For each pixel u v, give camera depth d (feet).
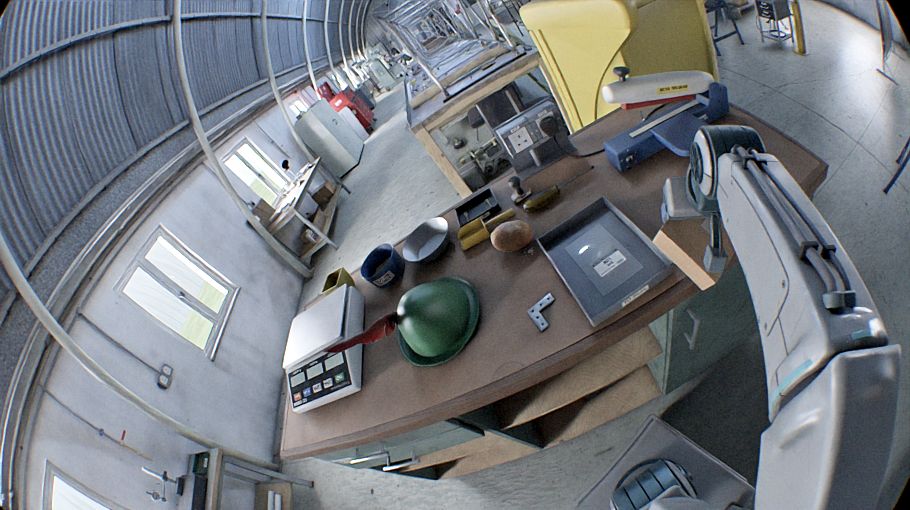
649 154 2.164
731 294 1.858
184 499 3.465
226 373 7.352
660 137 1.976
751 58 5.469
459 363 2.130
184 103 7.219
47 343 2.390
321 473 5.897
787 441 0.194
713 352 2.675
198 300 7.757
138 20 3.604
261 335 9.307
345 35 34.949
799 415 0.182
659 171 2.071
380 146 18.844
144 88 5.131
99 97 3.429
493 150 9.247
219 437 6.019
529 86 12.264
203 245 8.599
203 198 9.302
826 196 2.715
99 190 3.901
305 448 2.392
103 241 4.278
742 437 2.376
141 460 3.653
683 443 1.385
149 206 6.889
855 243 1.969
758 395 2.521
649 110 2.533
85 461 2.211
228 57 9.574
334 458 2.781
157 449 4.222
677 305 1.585
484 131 11.663
